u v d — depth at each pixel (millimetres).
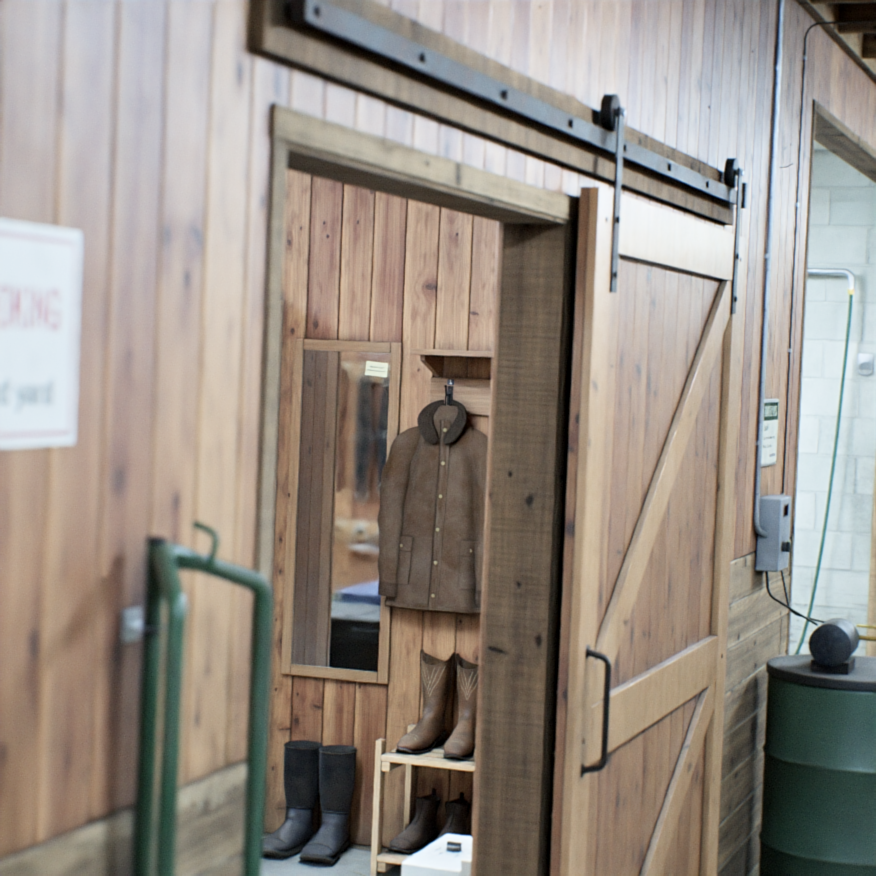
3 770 2288
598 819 4620
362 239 7439
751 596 6539
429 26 3459
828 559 10600
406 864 5031
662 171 4863
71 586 2408
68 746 2422
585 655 4354
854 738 6293
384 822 7464
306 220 7513
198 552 2558
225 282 2760
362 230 7438
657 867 5127
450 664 7251
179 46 2599
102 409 2464
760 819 6906
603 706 4351
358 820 7499
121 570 2523
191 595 2717
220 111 2719
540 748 4349
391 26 3231
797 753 6389
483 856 4399
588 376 4283
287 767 7414
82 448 2415
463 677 7179
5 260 2229
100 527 2471
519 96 3773
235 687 2860
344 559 7479
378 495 7427
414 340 7379
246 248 2821
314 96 3011
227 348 2777
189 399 2677
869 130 8498
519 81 3875
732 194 5653
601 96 4518
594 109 4386
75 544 2412
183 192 2630
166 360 2610
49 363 2328
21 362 2271
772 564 6550
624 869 4885
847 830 6307
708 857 5723
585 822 4427
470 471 7228
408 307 7384
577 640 4305
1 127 2215
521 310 4340
